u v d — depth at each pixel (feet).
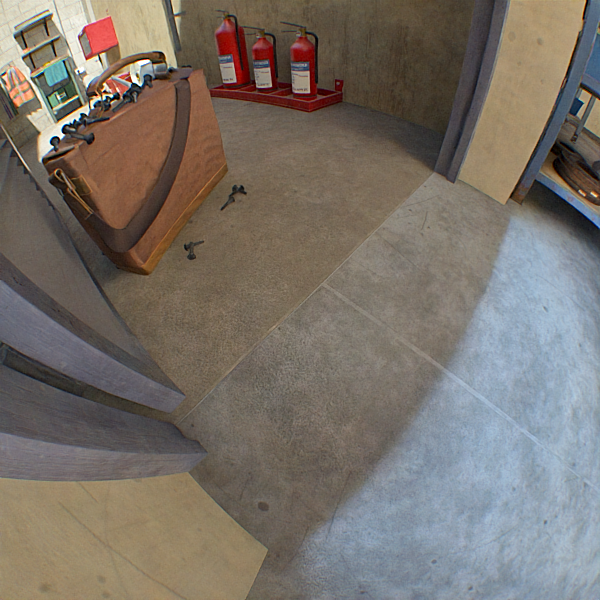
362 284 1.535
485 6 0.741
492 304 1.420
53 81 5.159
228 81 3.536
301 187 2.049
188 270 1.649
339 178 2.105
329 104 3.149
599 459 0.763
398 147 2.436
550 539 0.605
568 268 1.550
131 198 1.267
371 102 3.039
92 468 0.436
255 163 2.300
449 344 1.310
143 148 1.215
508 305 1.409
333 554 0.807
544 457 0.893
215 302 1.512
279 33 2.837
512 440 0.988
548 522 0.673
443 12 1.439
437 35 1.724
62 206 2.353
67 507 0.311
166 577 0.343
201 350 1.359
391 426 1.116
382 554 0.785
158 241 1.625
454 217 1.836
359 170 2.172
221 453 1.080
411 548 0.783
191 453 0.906
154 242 1.587
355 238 1.727
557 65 0.756
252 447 1.096
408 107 2.746
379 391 1.210
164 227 1.639
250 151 2.445
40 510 0.239
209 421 1.161
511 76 1.099
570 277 1.501
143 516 0.508
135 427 0.762
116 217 1.207
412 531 0.831
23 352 0.405
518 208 1.936
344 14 2.103
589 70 0.672
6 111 4.677
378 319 1.413
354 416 1.155
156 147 1.304
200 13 3.054
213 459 1.063
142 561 0.342
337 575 0.743
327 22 2.324
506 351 1.253
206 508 0.836
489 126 1.552
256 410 1.189
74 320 0.603
